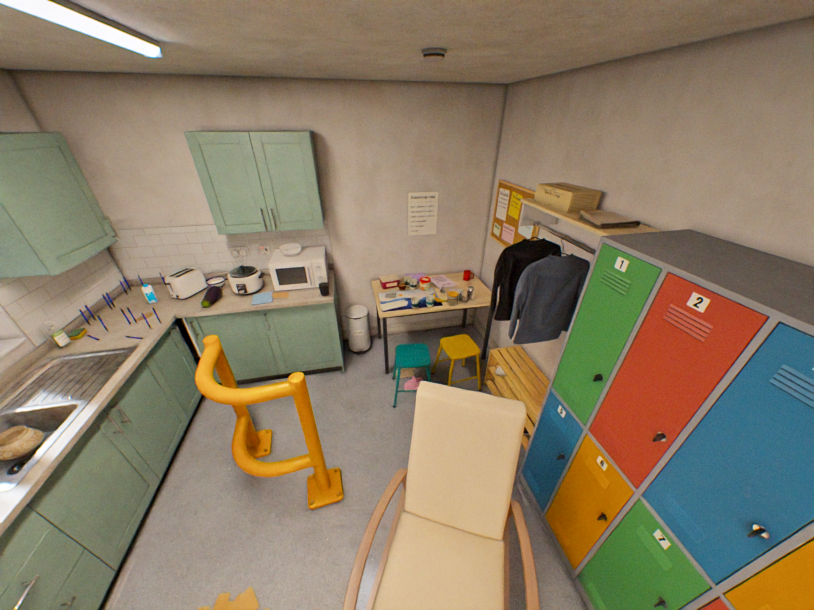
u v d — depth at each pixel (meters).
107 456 1.667
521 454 2.327
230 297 2.574
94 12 0.910
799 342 0.716
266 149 2.171
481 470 1.485
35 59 1.608
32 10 0.741
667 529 1.095
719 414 0.894
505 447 1.439
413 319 3.629
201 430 2.499
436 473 1.547
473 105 2.580
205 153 2.108
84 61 1.657
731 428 0.868
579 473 1.528
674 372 1.009
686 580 1.046
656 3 0.827
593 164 1.781
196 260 2.752
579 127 1.853
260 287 2.657
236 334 2.600
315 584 1.669
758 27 1.030
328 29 1.069
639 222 1.455
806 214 0.981
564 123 1.970
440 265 3.322
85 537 1.484
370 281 3.243
